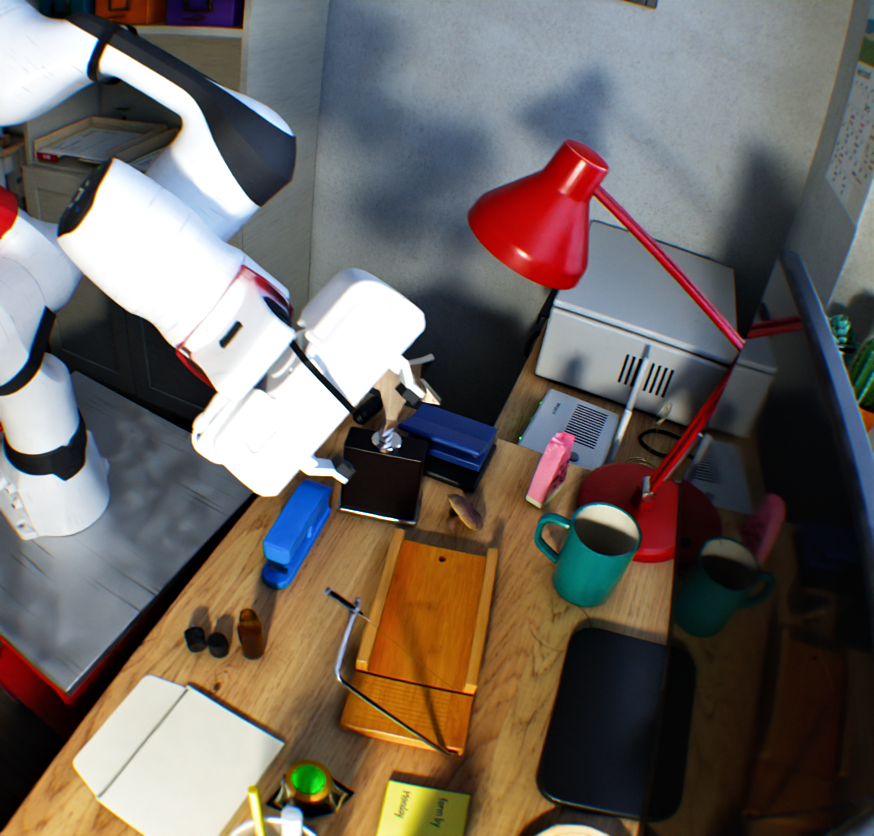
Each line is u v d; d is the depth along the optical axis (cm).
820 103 115.1
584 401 117.1
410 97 150.6
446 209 164.2
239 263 47.5
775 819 25.5
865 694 23.0
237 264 47.3
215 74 159.9
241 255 48.3
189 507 91.6
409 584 73.4
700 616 52.1
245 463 54.1
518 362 181.2
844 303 93.4
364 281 51.3
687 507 69.1
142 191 42.7
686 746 42.9
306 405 54.1
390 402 73.0
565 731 61.3
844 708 24.3
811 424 40.5
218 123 47.6
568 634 72.2
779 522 41.5
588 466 104.0
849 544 30.1
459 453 89.1
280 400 53.4
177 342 47.5
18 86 44.2
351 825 52.5
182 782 52.4
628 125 136.1
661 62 125.1
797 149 123.1
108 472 94.1
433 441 90.3
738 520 50.7
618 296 121.1
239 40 152.0
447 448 89.6
